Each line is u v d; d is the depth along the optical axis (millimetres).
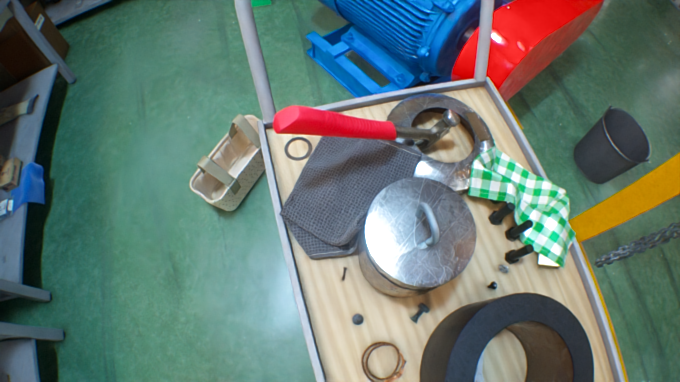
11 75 1478
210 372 996
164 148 1343
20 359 781
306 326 486
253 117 1202
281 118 416
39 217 1196
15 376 751
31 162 1098
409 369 476
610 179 1252
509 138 653
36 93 1265
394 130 518
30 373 767
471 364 364
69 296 1067
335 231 543
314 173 584
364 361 482
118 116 1418
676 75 1739
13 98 1262
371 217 418
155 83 1500
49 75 1312
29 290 933
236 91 1470
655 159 1391
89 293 1079
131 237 1178
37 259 1117
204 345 1033
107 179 1279
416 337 497
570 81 1576
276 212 559
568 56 1666
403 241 405
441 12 947
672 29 2058
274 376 1002
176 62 1557
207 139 1362
